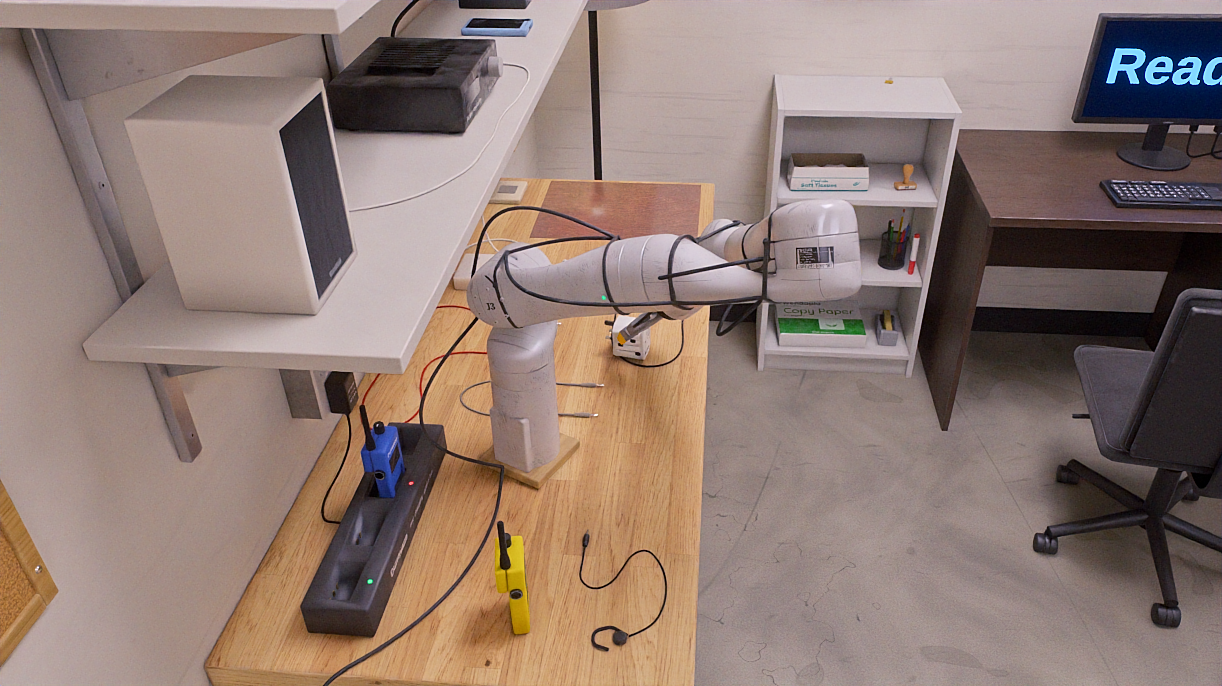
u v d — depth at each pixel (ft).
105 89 2.681
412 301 2.979
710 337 10.798
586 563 4.059
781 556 8.013
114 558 3.097
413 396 5.058
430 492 4.438
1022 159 8.876
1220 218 7.823
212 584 3.723
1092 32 8.914
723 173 10.042
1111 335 10.723
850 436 9.314
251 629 3.791
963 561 7.948
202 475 3.614
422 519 4.291
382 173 3.801
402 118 4.093
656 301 3.537
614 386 5.113
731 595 7.669
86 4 2.218
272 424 4.177
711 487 8.728
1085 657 7.145
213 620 3.743
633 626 3.780
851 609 7.539
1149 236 9.888
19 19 2.252
